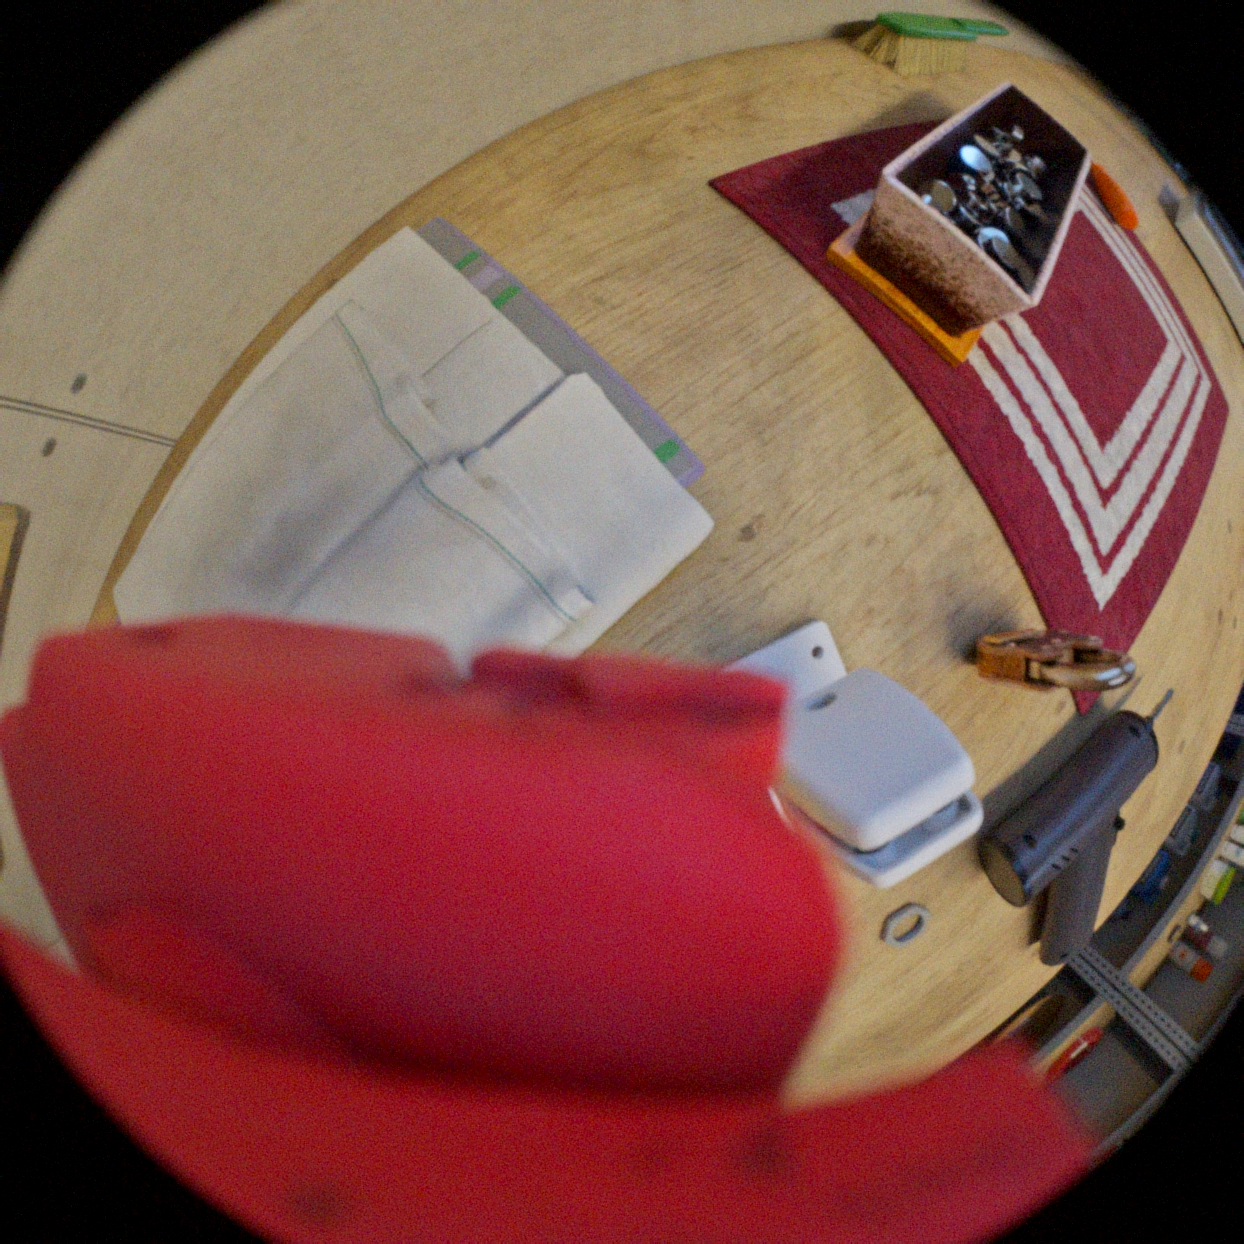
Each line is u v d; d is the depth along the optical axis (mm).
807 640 195
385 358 185
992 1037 873
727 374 193
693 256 188
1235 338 162
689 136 180
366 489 188
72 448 126
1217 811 773
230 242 130
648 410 194
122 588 183
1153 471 184
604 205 186
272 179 117
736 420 194
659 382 194
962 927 212
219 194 100
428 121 146
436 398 191
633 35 139
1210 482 185
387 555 173
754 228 186
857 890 210
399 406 174
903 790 100
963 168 144
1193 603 194
